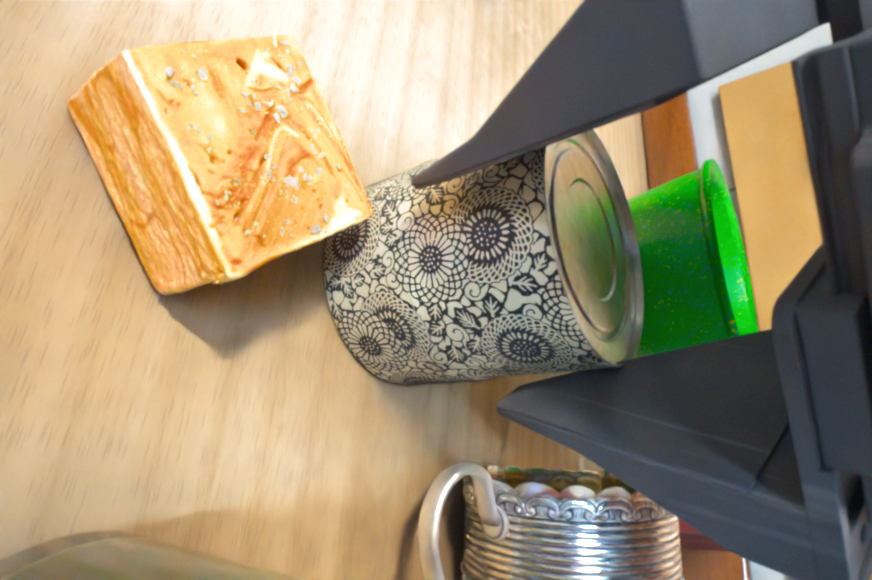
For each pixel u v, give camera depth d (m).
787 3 0.090
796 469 0.099
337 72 0.192
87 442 0.108
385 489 0.174
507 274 0.130
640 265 0.182
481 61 0.290
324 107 0.142
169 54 0.107
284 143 0.128
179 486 0.122
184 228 0.111
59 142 0.114
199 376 0.130
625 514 0.155
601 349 0.143
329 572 0.151
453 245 0.138
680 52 0.072
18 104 0.109
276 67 0.130
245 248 0.114
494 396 0.239
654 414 0.125
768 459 0.103
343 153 0.145
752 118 0.518
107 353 0.114
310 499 0.150
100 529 0.107
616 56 0.080
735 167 0.511
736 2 0.078
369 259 0.156
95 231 0.117
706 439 0.112
